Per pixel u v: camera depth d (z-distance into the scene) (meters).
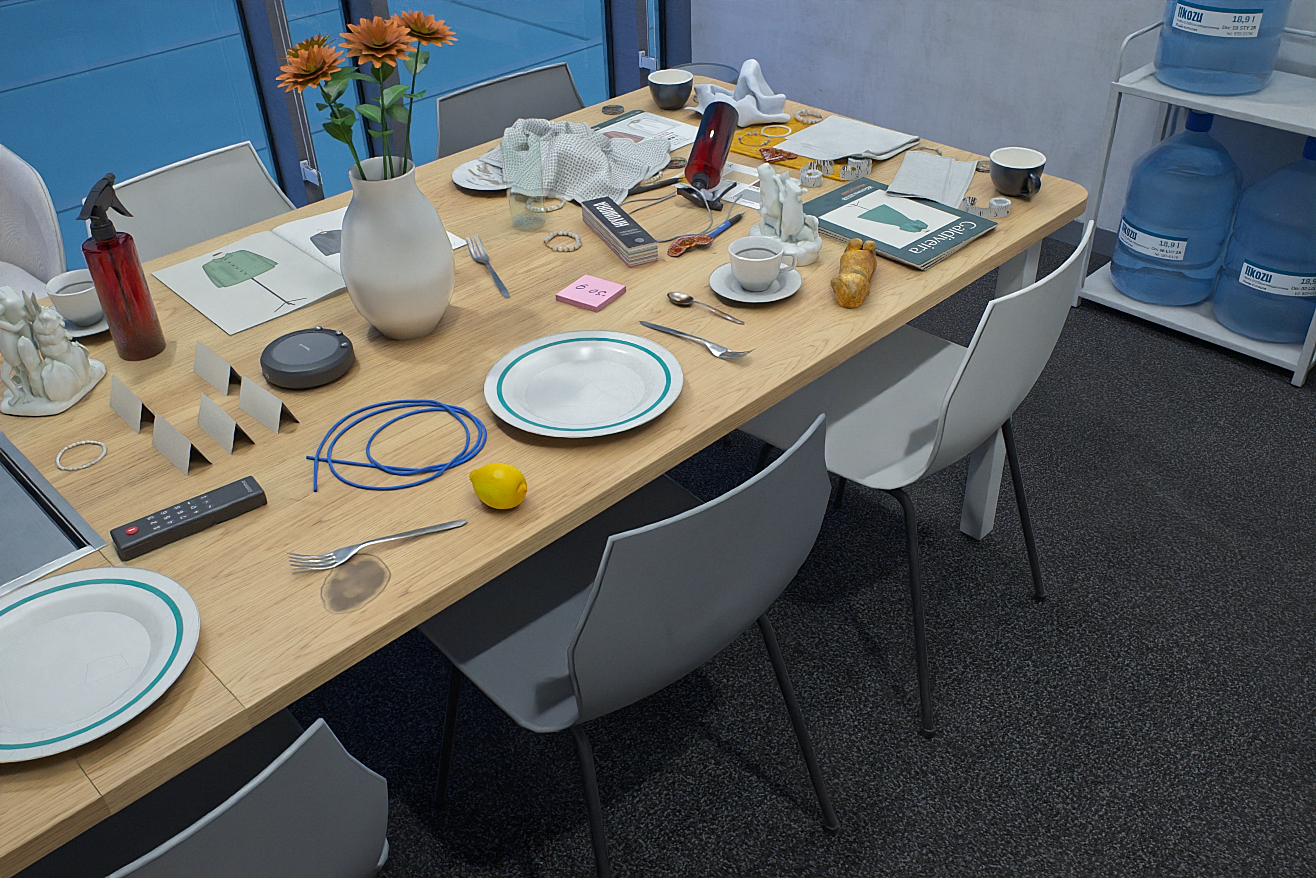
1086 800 1.872
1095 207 3.009
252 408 1.510
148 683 1.103
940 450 1.717
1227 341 2.908
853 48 3.776
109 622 1.193
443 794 1.869
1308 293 2.793
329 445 1.454
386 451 1.440
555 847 1.828
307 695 2.104
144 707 1.074
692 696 2.076
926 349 2.129
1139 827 1.828
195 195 2.124
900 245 1.835
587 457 1.418
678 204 2.023
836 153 2.174
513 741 2.004
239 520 1.336
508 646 1.549
